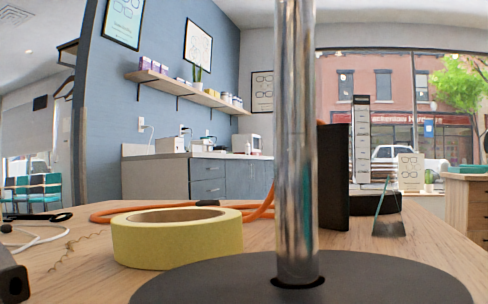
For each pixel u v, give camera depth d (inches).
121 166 84.33
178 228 8.36
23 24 105.43
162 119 105.88
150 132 98.98
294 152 5.42
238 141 160.28
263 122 182.11
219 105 141.75
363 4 148.86
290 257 5.58
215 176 98.92
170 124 111.52
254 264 7.17
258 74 179.46
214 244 9.01
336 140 13.32
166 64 104.97
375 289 5.59
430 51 173.45
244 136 159.80
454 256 9.48
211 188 96.04
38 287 6.05
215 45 145.57
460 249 10.23
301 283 5.62
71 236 11.89
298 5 5.20
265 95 180.22
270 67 178.96
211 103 135.65
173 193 83.45
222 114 160.12
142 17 85.07
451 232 12.88
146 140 96.94
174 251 8.35
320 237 12.62
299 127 5.39
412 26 169.77
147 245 8.19
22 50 133.39
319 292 5.40
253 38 178.19
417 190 173.18
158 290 5.53
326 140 13.69
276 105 5.46
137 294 5.31
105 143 76.89
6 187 187.41
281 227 5.60
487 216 76.79
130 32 81.06
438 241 11.47
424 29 169.30
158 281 6.04
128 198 84.95
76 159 68.36
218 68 151.54
